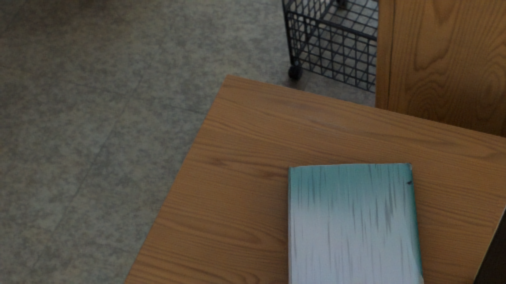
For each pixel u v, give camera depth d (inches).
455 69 32.41
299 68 65.36
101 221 58.16
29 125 62.57
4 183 59.55
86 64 66.26
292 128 26.68
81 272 55.85
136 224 58.16
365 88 66.25
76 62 66.32
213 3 70.81
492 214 25.19
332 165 24.46
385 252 23.08
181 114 63.87
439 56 31.88
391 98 35.78
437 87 33.97
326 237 23.23
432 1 28.88
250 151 26.08
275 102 27.25
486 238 24.70
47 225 57.77
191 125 63.31
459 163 26.21
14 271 55.65
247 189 25.27
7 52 66.57
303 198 23.89
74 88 64.81
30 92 64.37
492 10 28.47
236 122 26.70
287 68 67.05
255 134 26.47
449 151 26.46
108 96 64.52
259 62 67.27
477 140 26.76
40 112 63.32
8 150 61.19
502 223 17.94
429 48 31.56
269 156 26.01
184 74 66.16
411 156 26.27
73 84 65.03
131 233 57.73
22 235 57.23
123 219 58.34
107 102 64.18
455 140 26.72
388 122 27.01
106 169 60.66
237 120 26.75
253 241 24.25
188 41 68.19
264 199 25.10
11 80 64.96
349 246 23.11
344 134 26.64
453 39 30.62
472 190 25.65
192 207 24.81
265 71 66.75
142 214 58.64
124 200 59.23
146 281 23.36
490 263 20.27
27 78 65.15
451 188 25.66
